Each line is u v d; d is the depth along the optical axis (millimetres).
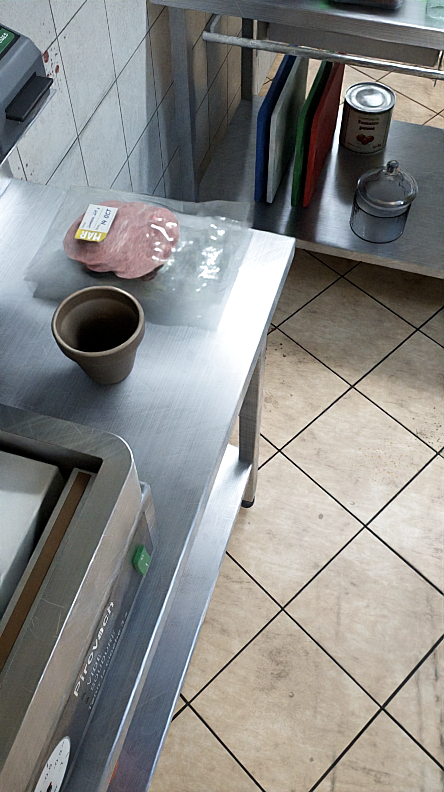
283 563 1733
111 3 1383
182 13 1570
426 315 2168
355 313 2173
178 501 843
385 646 1624
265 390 2017
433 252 1990
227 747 1511
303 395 2007
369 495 1834
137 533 680
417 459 1892
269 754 1501
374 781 1473
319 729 1528
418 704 1555
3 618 554
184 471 865
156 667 1360
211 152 2343
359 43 1636
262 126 1872
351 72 2879
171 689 1338
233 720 1538
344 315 2169
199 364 955
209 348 970
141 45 1573
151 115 1736
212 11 1515
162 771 1484
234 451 1622
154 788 1467
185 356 962
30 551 626
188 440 890
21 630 548
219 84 2239
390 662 1604
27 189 1151
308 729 1528
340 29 1465
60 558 560
